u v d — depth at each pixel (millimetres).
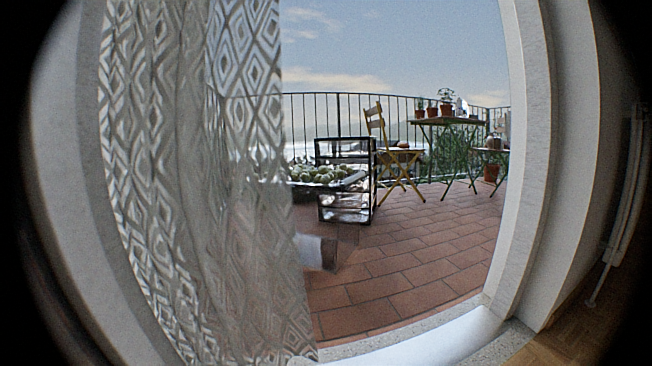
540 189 370
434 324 509
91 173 181
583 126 279
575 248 306
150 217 252
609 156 299
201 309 286
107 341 112
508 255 462
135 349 144
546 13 275
